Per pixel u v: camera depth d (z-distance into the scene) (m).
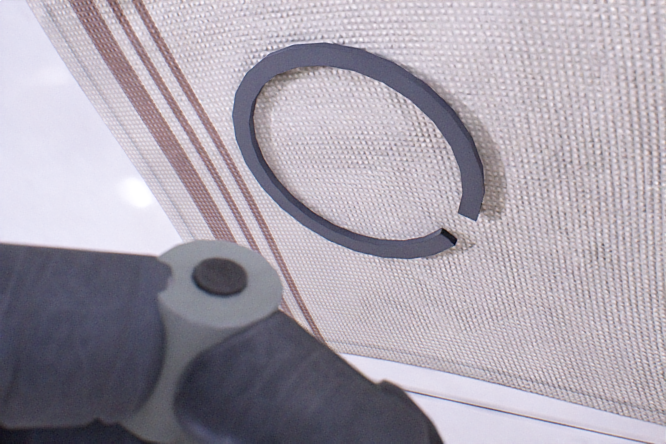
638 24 0.094
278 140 0.140
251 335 0.056
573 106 0.107
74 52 0.148
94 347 0.051
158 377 0.054
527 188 0.121
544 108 0.109
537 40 0.102
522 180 0.120
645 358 0.136
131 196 0.177
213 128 0.145
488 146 0.119
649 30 0.094
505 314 0.145
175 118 0.148
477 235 0.134
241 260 0.065
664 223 0.114
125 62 0.143
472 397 0.171
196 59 0.134
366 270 0.155
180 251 0.062
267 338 0.056
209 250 0.064
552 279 0.133
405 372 0.177
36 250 0.054
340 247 0.154
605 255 0.124
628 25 0.095
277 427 0.050
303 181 0.145
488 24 0.104
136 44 0.138
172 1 0.127
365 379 0.057
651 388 0.141
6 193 0.204
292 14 0.118
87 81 0.152
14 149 0.186
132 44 0.139
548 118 0.110
